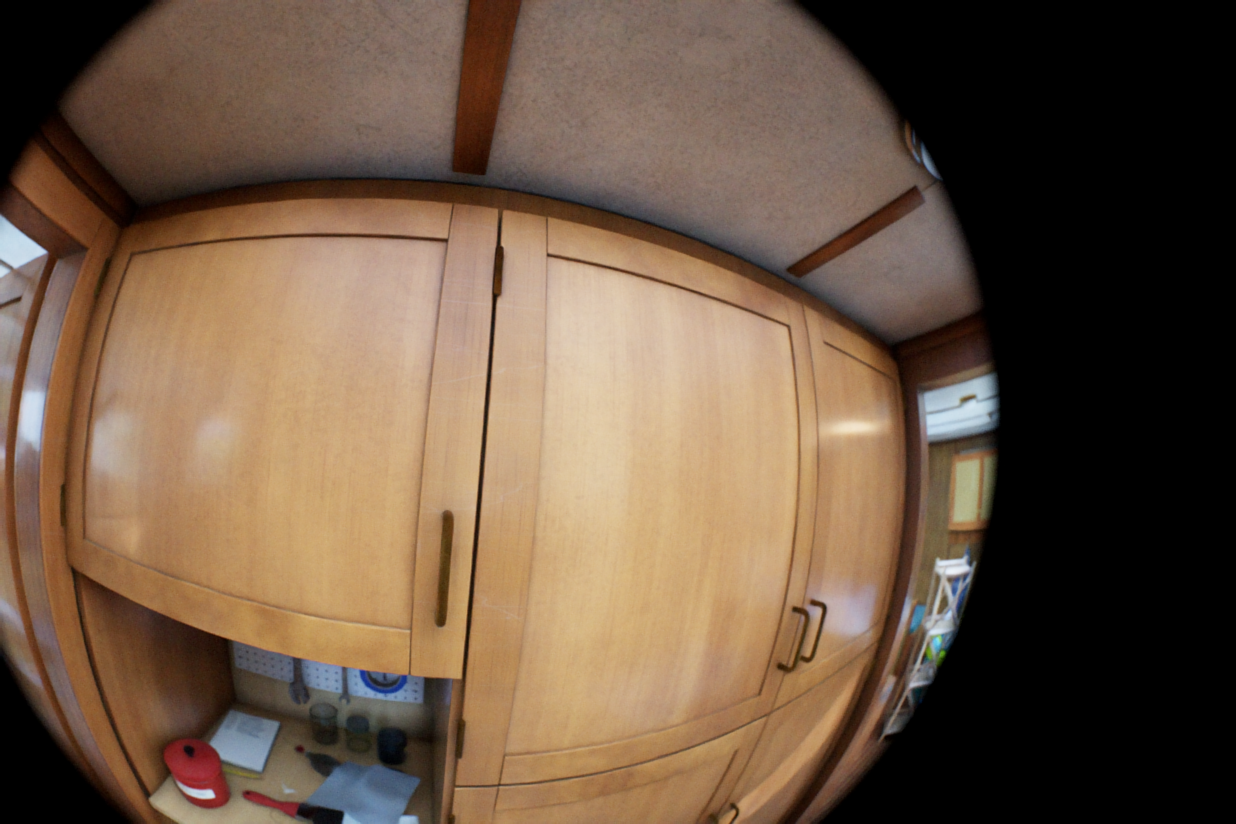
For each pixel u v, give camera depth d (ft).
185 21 0.370
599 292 1.344
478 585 1.148
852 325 1.639
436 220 1.296
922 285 0.916
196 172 1.145
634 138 1.014
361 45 0.704
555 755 1.076
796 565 1.281
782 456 1.356
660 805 1.070
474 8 0.576
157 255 1.187
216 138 0.980
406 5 0.569
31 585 0.722
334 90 0.879
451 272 1.273
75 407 1.038
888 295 1.217
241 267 1.220
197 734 1.623
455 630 1.121
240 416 1.155
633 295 1.359
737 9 0.338
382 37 0.682
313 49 0.686
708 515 1.278
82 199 0.793
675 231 1.498
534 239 1.324
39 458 0.833
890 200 0.634
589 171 1.243
